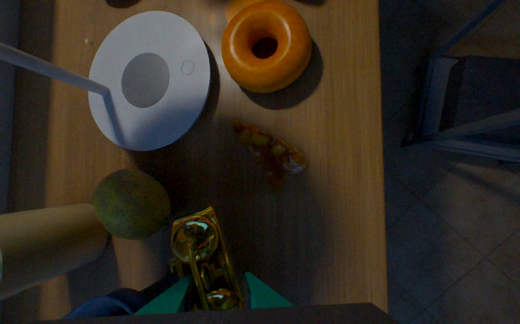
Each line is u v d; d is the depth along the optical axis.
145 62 0.313
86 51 0.358
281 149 0.273
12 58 0.220
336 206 0.265
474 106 0.795
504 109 0.776
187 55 0.298
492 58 0.792
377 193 0.256
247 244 0.285
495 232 0.967
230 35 0.259
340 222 0.263
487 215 0.977
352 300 0.256
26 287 0.243
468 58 0.807
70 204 0.320
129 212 0.247
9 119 0.382
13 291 0.230
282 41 0.251
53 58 0.372
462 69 0.820
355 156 0.264
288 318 0.057
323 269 0.264
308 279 0.267
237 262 0.287
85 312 0.172
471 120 0.795
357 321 0.056
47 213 0.273
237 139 0.296
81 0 0.366
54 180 0.357
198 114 0.290
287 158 0.276
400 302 1.029
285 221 0.277
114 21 0.350
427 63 0.956
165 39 0.308
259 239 0.282
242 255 0.286
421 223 1.029
